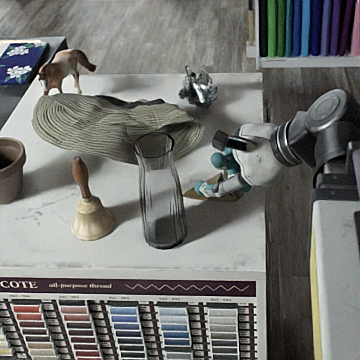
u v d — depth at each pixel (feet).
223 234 3.162
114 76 4.750
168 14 13.134
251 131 2.457
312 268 1.617
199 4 13.555
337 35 10.317
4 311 3.346
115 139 3.513
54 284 3.117
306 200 7.619
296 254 6.827
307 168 8.186
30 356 3.592
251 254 3.029
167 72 10.795
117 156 3.445
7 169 3.266
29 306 3.275
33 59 5.170
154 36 12.168
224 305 3.194
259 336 3.235
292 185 7.888
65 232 3.232
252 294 3.067
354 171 1.755
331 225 1.567
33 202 3.462
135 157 3.515
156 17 13.020
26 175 3.687
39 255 3.093
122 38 12.158
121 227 3.245
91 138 3.511
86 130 3.577
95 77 4.751
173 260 3.019
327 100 2.191
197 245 3.101
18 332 3.438
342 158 1.883
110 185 3.563
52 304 3.282
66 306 3.231
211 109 4.251
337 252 1.484
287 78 10.392
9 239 3.206
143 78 4.699
